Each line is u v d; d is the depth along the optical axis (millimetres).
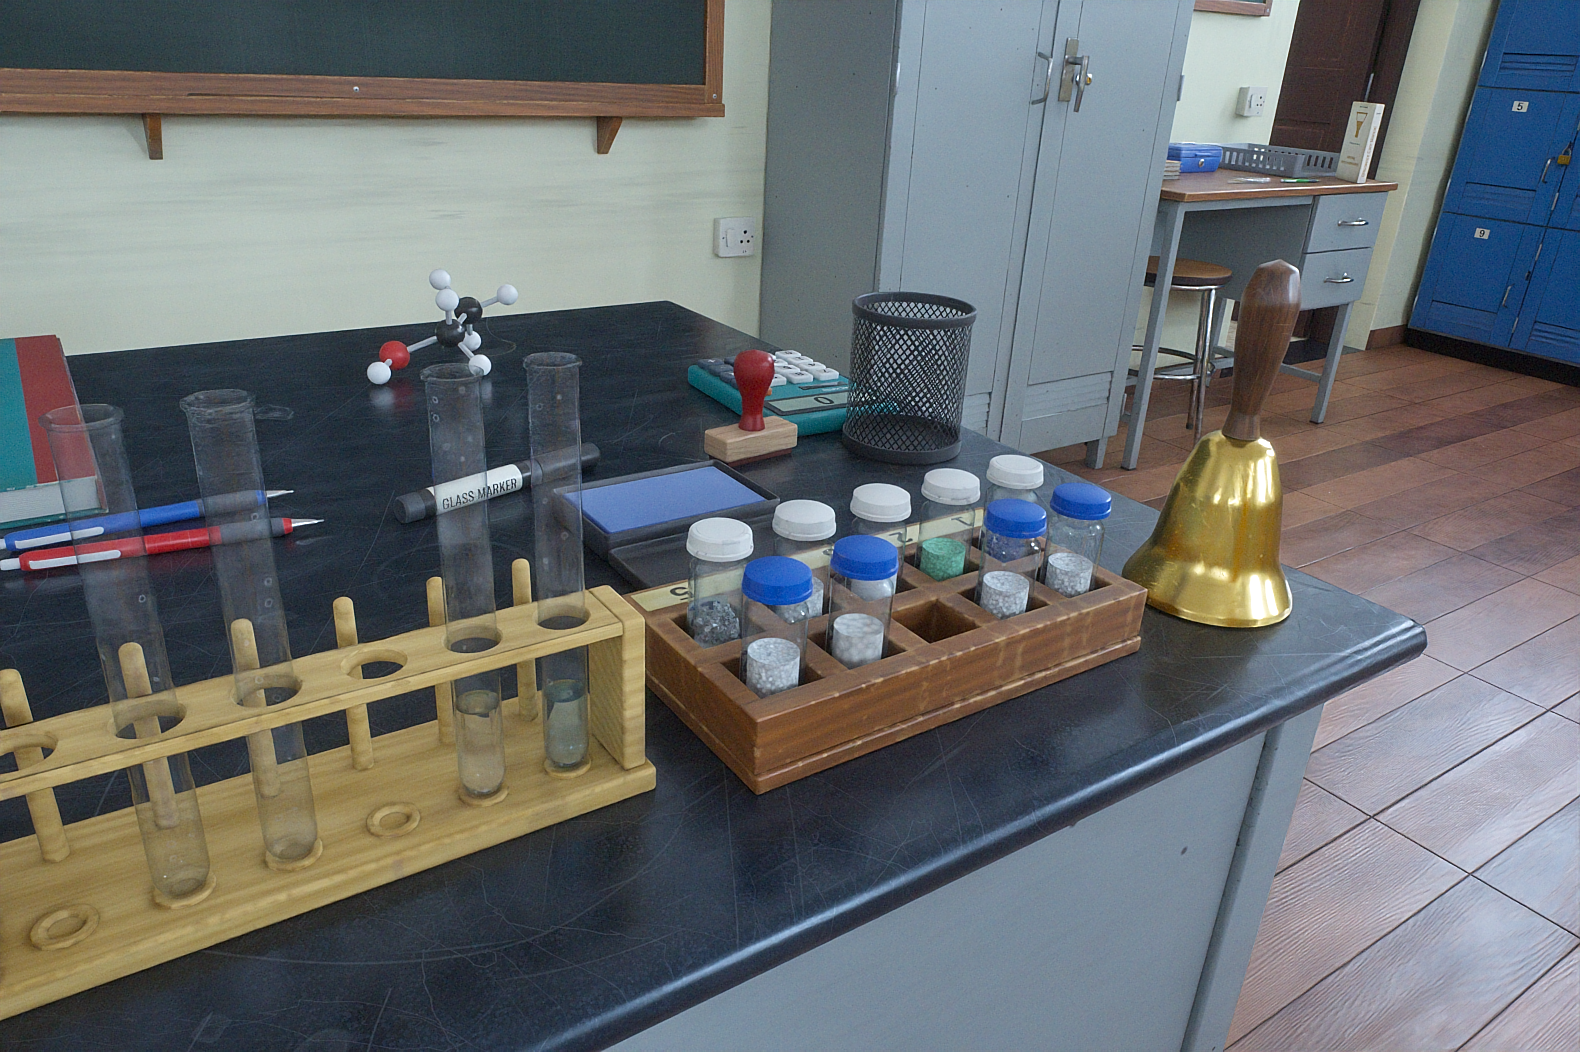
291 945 327
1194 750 455
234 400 782
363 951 326
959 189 2415
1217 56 3415
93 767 290
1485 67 4192
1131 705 471
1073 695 476
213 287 2087
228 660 469
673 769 414
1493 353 4394
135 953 312
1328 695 508
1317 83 4434
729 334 1023
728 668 429
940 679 440
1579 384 4168
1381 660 530
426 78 2141
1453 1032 1338
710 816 390
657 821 387
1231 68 3472
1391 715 1990
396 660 350
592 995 317
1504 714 2011
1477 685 2102
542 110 2200
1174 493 554
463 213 2299
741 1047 413
